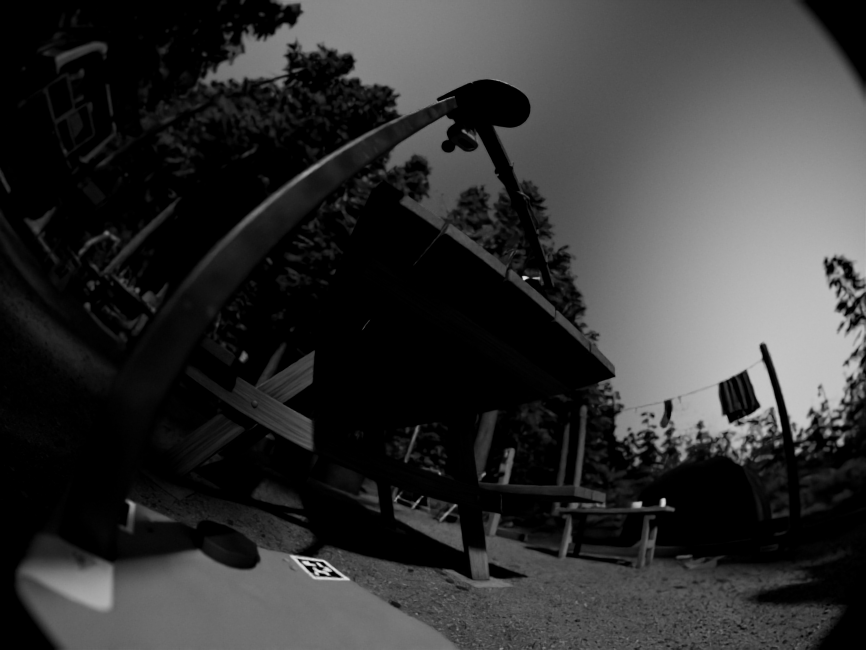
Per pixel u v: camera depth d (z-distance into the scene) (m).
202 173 6.203
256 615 0.093
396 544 1.127
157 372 0.104
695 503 1.991
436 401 0.966
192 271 0.128
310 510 1.149
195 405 3.041
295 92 7.497
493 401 0.989
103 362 0.815
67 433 0.171
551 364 0.684
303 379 0.785
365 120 12.107
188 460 0.494
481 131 0.629
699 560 0.773
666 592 0.475
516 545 2.155
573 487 0.708
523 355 0.635
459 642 0.298
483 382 0.886
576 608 0.491
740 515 1.291
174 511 0.324
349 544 0.837
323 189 0.222
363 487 4.517
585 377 0.695
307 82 10.173
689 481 2.483
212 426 0.575
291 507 1.014
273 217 0.180
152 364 0.101
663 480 2.968
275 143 7.547
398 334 0.795
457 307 0.574
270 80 7.825
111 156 3.042
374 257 0.514
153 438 0.615
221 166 6.740
